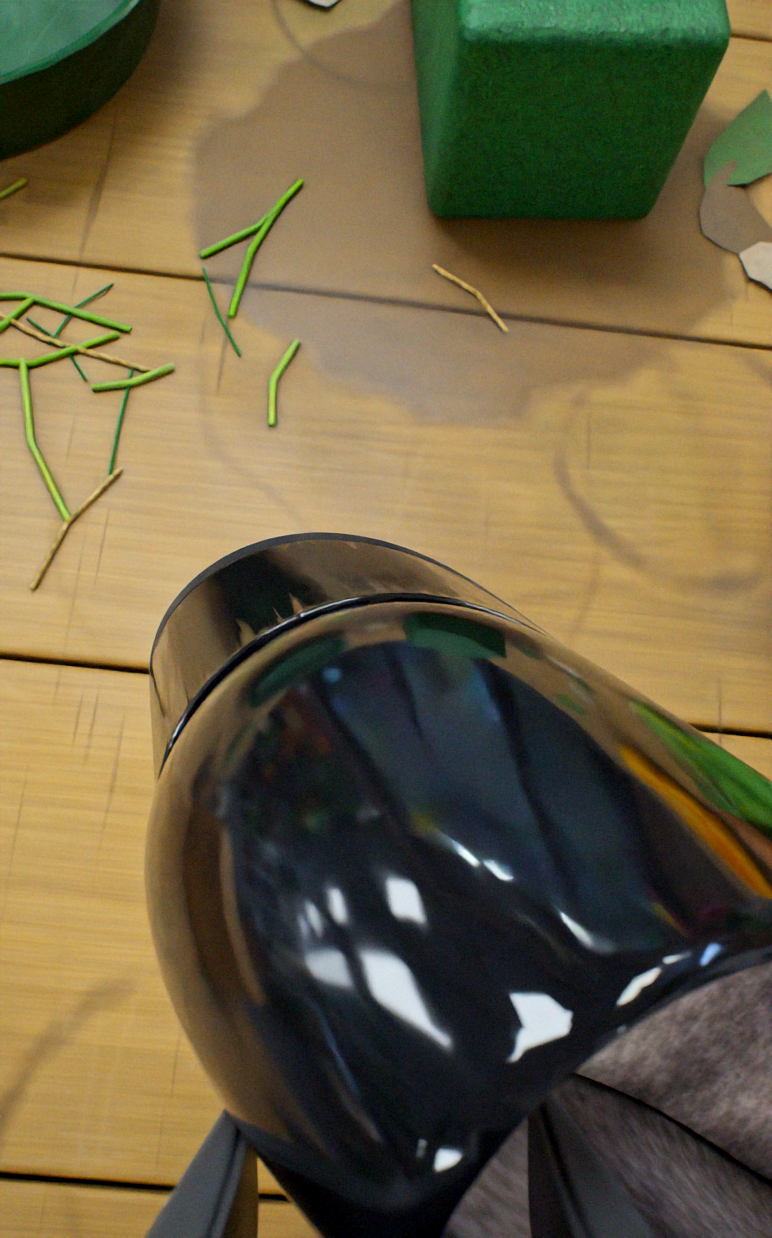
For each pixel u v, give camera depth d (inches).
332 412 13.66
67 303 13.83
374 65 15.40
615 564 13.33
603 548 13.39
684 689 12.91
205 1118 11.08
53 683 12.32
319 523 13.18
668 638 13.09
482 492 13.49
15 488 13.00
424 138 14.52
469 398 13.88
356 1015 3.27
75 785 11.99
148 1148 10.95
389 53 15.48
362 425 13.64
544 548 13.32
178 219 14.35
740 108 15.69
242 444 13.42
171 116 14.85
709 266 14.80
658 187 14.21
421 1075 3.10
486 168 13.68
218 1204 3.66
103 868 11.75
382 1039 3.20
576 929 3.25
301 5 15.62
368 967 3.31
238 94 15.05
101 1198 10.78
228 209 14.46
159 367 13.66
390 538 13.20
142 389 13.54
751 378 14.31
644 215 14.71
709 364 14.32
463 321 14.22
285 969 3.48
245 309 14.01
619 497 13.62
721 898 3.53
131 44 14.16
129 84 14.95
